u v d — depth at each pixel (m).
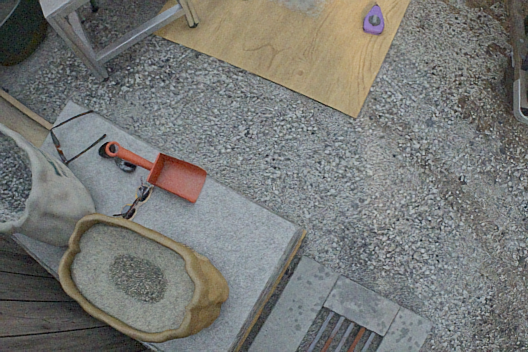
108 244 0.824
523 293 1.191
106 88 1.505
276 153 1.394
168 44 1.543
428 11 1.500
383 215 1.312
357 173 1.346
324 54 1.470
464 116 1.377
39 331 0.811
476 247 1.251
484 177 1.316
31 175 0.884
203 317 0.828
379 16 1.464
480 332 1.180
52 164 0.944
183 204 1.113
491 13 1.483
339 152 1.369
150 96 1.487
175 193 1.062
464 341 1.173
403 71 1.441
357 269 1.275
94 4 1.590
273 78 1.458
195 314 0.739
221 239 1.081
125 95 1.491
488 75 1.408
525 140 1.334
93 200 1.136
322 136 1.396
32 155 0.832
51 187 0.875
